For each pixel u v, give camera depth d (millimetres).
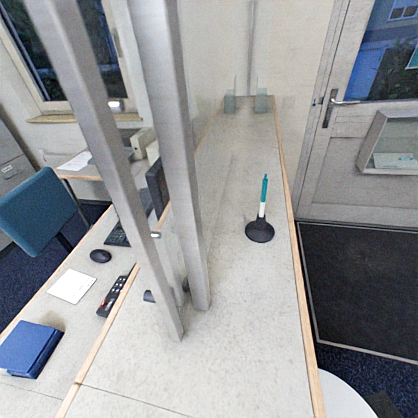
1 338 707
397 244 1729
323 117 1469
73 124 1921
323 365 1171
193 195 218
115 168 141
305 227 1949
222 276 410
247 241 472
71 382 598
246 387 282
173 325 286
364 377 1125
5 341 622
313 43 1238
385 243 1745
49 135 2055
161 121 172
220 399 275
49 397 579
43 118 1963
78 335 690
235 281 400
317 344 1246
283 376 287
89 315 737
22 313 767
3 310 1575
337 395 637
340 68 1291
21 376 617
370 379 1118
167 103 162
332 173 1715
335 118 1458
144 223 185
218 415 264
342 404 622
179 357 313
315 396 271
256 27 1248
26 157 2089
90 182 2173
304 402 267
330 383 659
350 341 1243
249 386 282
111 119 133
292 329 330
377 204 1796
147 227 191
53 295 808
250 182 649
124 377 301
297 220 2032
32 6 94
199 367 302
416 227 1834
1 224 968
